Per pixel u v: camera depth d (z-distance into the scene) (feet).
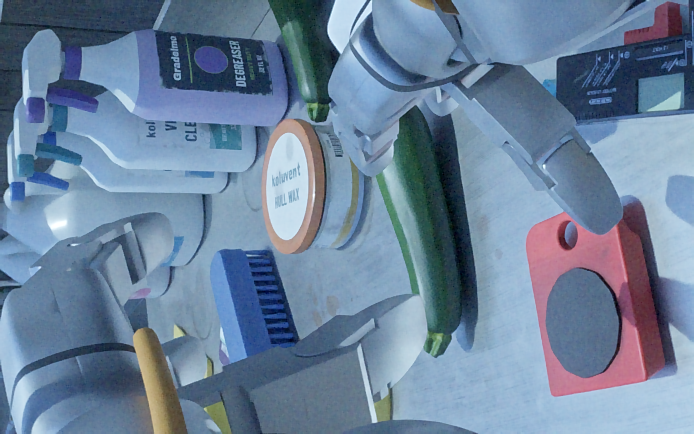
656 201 1.417
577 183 1.083
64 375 0.634
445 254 1.891
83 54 2.633
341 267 2.516
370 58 1.096
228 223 3.473
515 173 1.776
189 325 3.994
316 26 2.564
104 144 2.963
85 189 3.534
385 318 0.812
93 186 3.558
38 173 3.144
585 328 1.461
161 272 4.279
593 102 1.448
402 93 1.114
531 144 1.058
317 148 2.334
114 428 0.537
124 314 0.750
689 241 1.348
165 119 2.774
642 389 1.431
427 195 1.917
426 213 1.906
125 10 3.894
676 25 1.312
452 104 1.551
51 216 3.568
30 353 0.651
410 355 0.850
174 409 0.503
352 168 2.378
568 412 1.604
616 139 1.507
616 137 1.507
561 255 1.537
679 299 1.364
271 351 0.764
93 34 4.042
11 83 4.345
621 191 1.494
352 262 2.451
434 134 2.066
